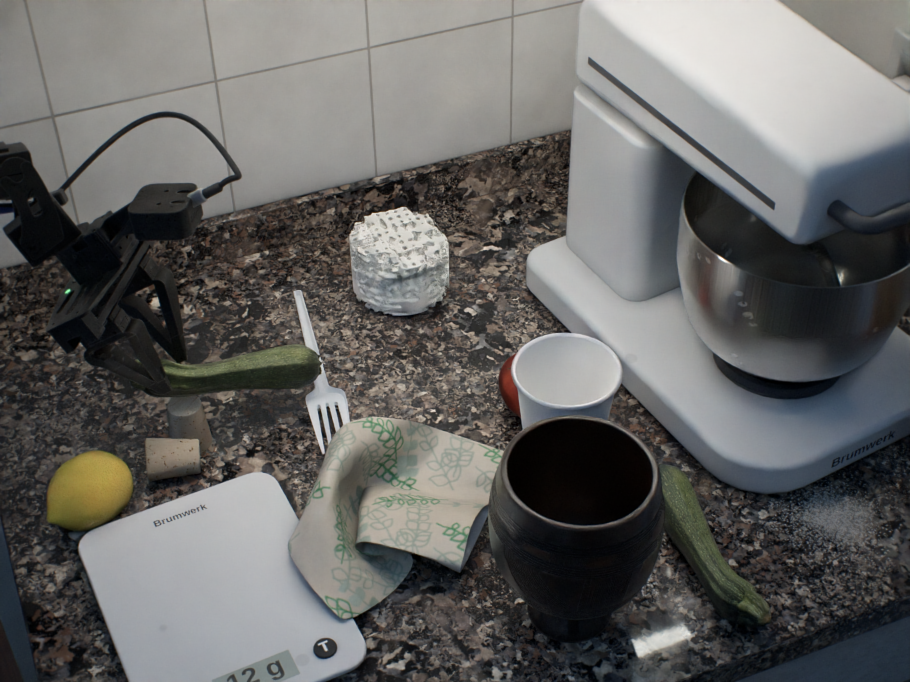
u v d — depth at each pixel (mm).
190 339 1354
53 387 1306
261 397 1294
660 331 1292
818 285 1285
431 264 1345
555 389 1213
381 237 1361
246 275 1424
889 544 1160
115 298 1125
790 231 1072
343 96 1382
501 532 1006
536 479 1085
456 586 1132
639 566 1002
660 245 1286
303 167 1416
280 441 1253
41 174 1308
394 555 1154
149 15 1250
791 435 1193
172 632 1080
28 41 1222
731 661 1078
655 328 1295
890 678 1248
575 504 1104
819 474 1194
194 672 1053
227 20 1283
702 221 1253
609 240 1306
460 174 1487
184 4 1257
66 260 1124
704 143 1129
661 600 1120
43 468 1231
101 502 1147
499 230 1474
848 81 1109
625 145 1224
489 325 1364
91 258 1119
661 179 1233
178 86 1305
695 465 1226
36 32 1220
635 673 1070
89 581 1121
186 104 1320
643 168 1223
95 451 1172
